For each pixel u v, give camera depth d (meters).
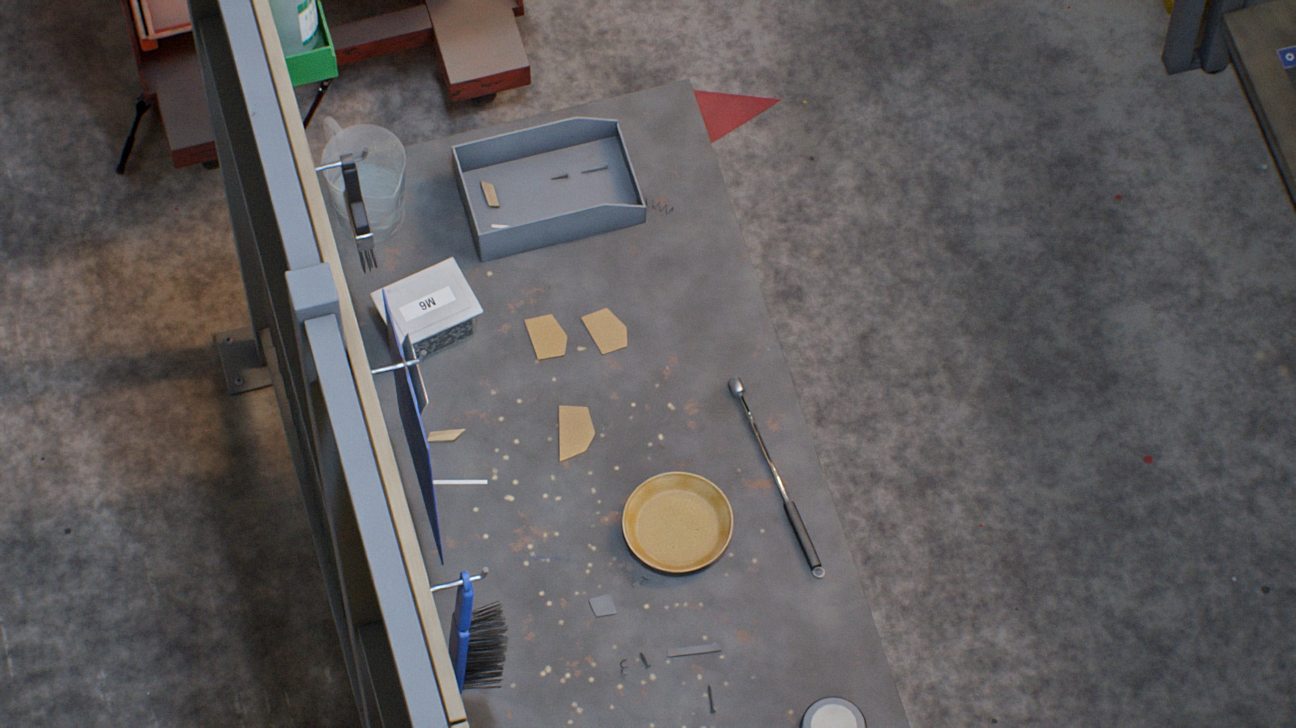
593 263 4.822
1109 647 5.525
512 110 6.006
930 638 5.534
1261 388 5.746
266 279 4.656
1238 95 6.020
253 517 5.637
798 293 5.833
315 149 5.970
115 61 6.057
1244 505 5.644
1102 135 5.981
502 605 4.576
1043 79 6.035
